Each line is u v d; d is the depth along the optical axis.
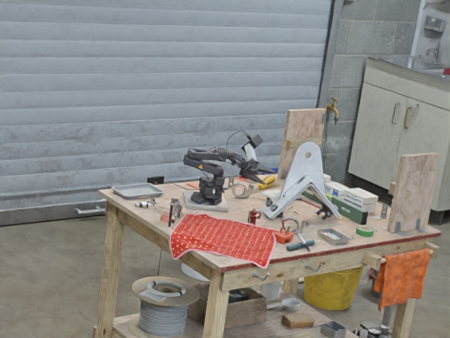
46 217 5.402
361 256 3.348
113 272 3.544
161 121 5.708
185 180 5.923
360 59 6.638
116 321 3.665
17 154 5.208
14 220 5.287
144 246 5.263
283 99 6.241
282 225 3.308
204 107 5.877
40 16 5.080
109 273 3.535
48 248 5.058
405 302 3.476
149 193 3.472
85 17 5.238
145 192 3.525
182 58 5.687
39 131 5.246
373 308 4.877
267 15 5.980
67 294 4.558
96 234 5.338
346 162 6.858
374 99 6.575
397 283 3.423
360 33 6.565
